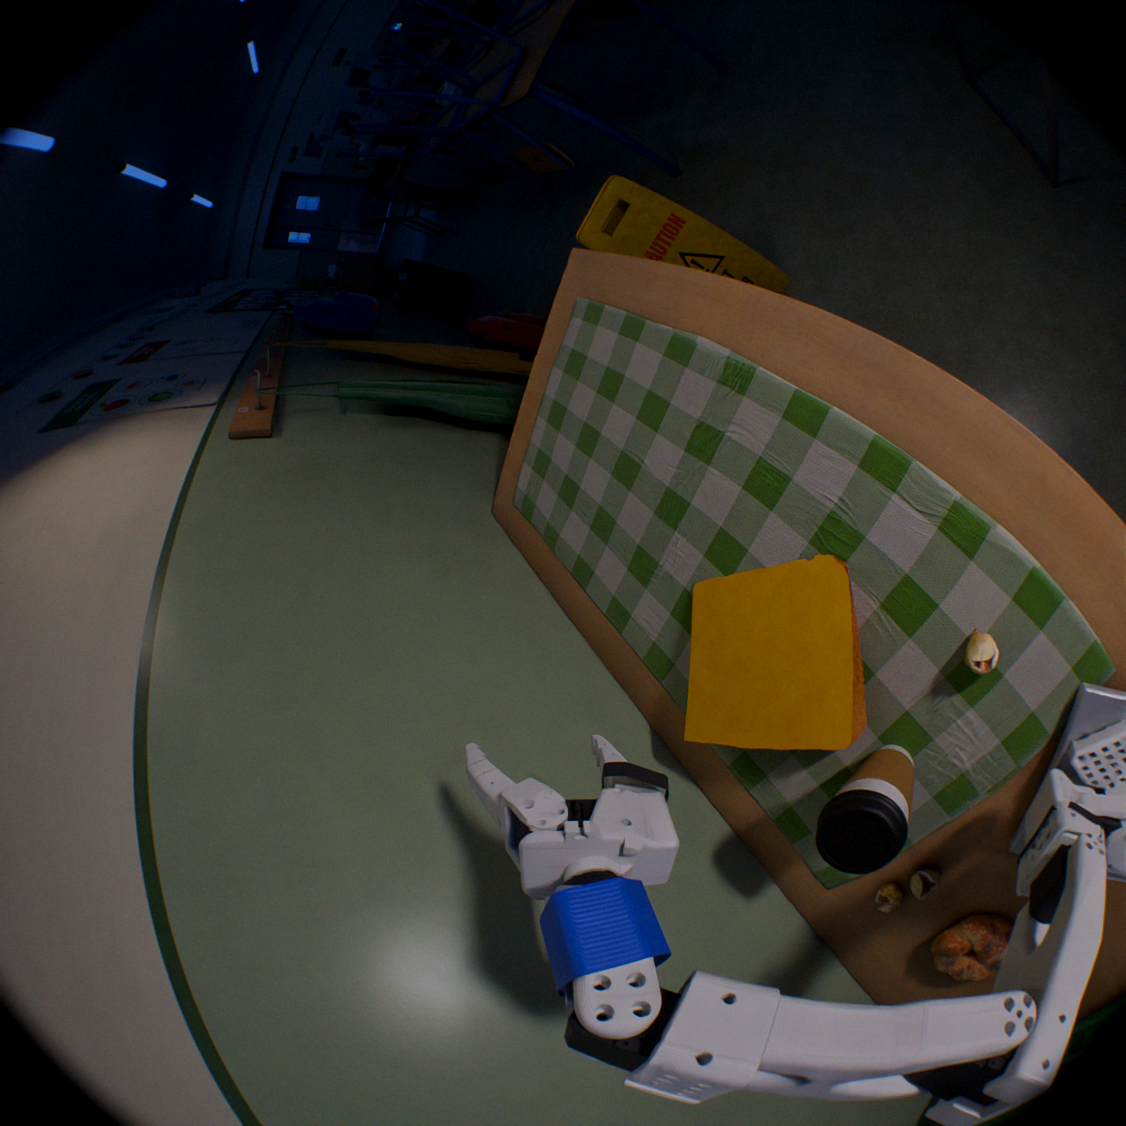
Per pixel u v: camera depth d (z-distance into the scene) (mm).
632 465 452
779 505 320
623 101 1181
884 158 535
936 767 211
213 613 373
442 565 586
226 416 724
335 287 3971
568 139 1541
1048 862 66
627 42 988
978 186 352
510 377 1696
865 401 246
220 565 427
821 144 664
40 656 194
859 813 180
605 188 709
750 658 324
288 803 267
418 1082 119
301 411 847
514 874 294
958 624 204
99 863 122
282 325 1404
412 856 278
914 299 665
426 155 1341
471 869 286
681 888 316
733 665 337
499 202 2176
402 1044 144
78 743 178
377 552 560
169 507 457
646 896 108
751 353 317
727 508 362
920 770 222
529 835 138
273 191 3518
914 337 701
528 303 2028
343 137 1635
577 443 522
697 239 828
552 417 557
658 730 464
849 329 241
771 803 340
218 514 492
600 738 228
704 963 252
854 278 782
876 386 236
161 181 1253
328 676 383
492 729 408
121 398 631
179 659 311
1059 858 58
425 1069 131
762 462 327
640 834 140
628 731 460
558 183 1676
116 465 464
